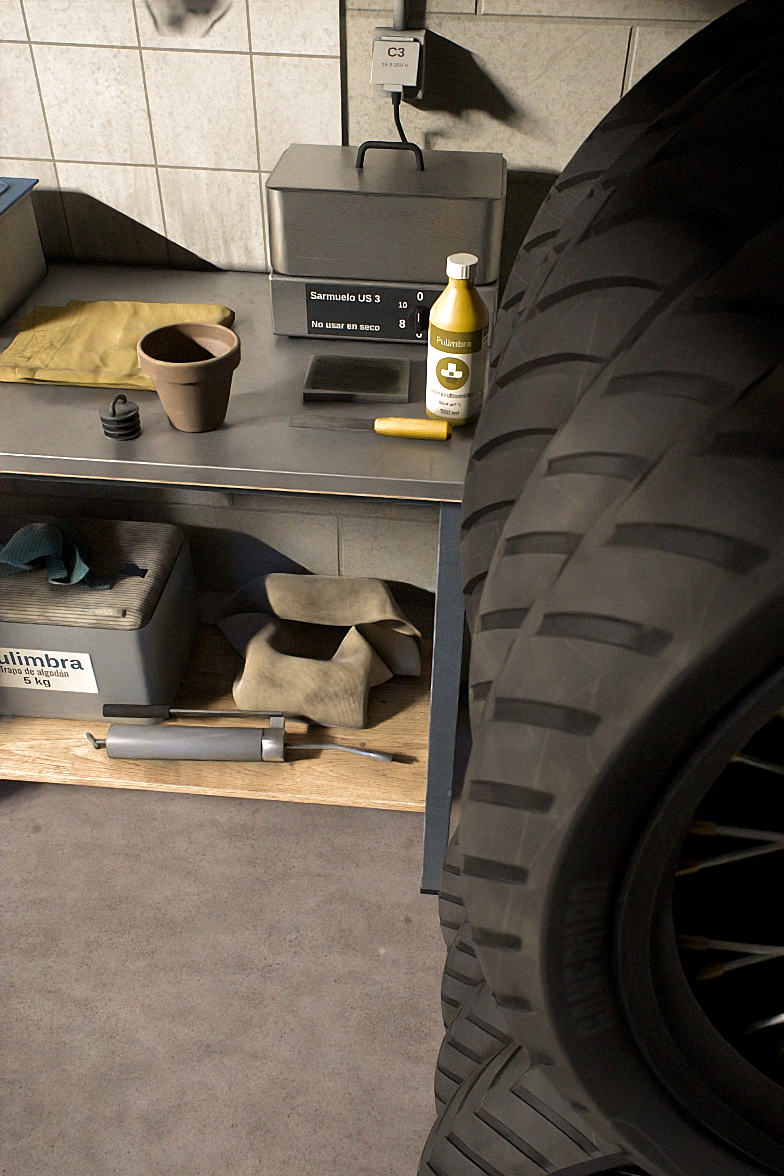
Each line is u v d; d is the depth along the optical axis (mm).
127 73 1364
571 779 372
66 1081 1423
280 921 1621
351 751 1631
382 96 1314
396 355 1324
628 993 448
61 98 1392
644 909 420
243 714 1656
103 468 1120
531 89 1338
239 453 1129
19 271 1404
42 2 1319
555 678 368
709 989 518
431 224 1228
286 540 1859
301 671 1667
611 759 360
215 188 1450
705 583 326
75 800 1802
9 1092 1411
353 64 1338
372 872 1695
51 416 1184
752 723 361
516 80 1333
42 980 1538
